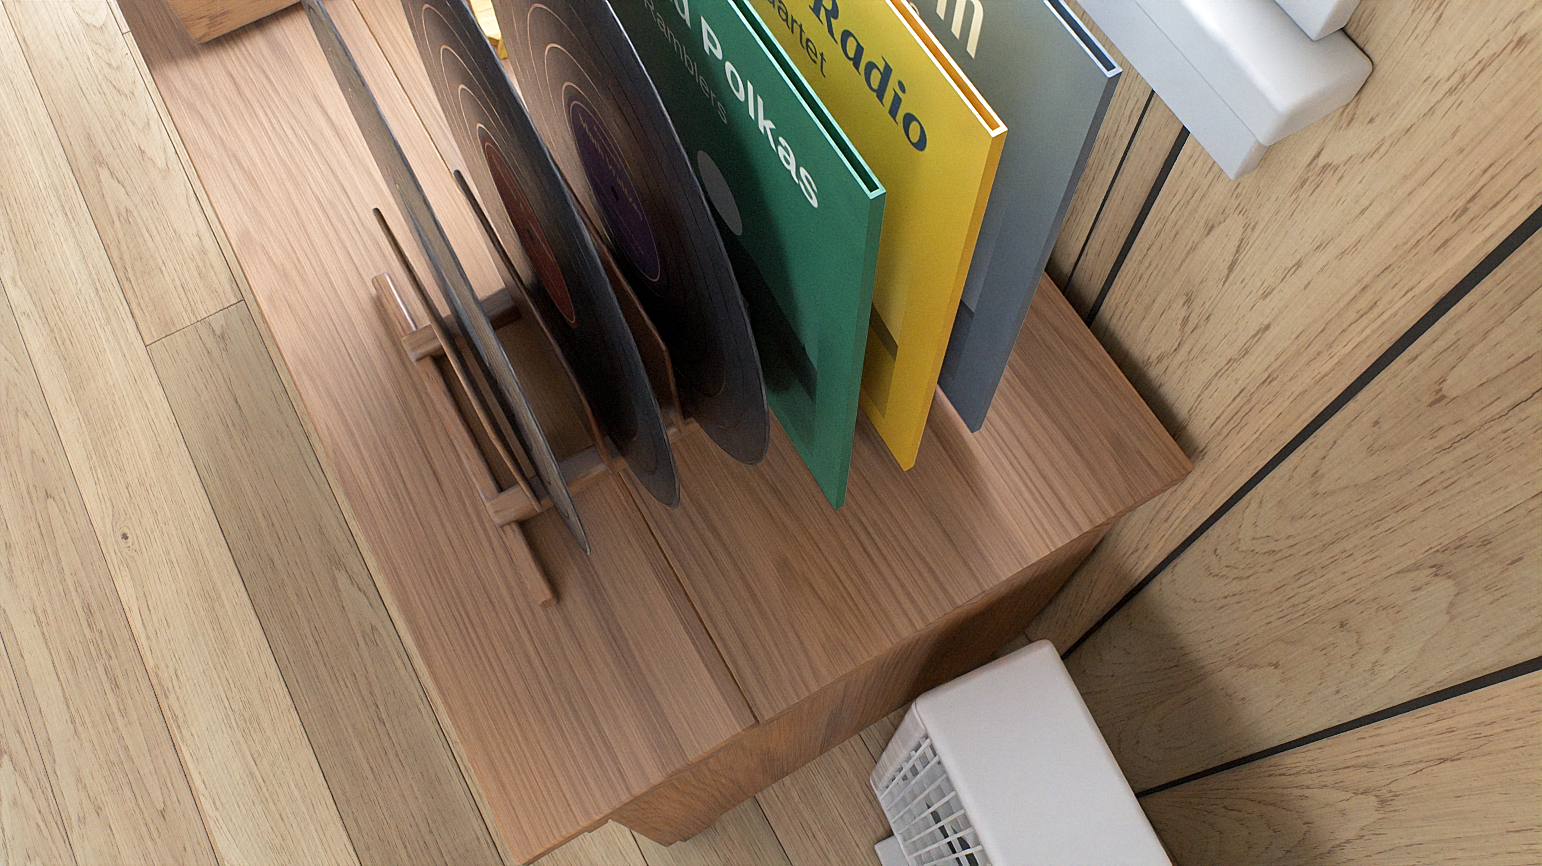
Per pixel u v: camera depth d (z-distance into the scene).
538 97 0.645
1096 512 0.685
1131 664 0.986
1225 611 0.784
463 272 0.423
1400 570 0.589
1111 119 0.625
